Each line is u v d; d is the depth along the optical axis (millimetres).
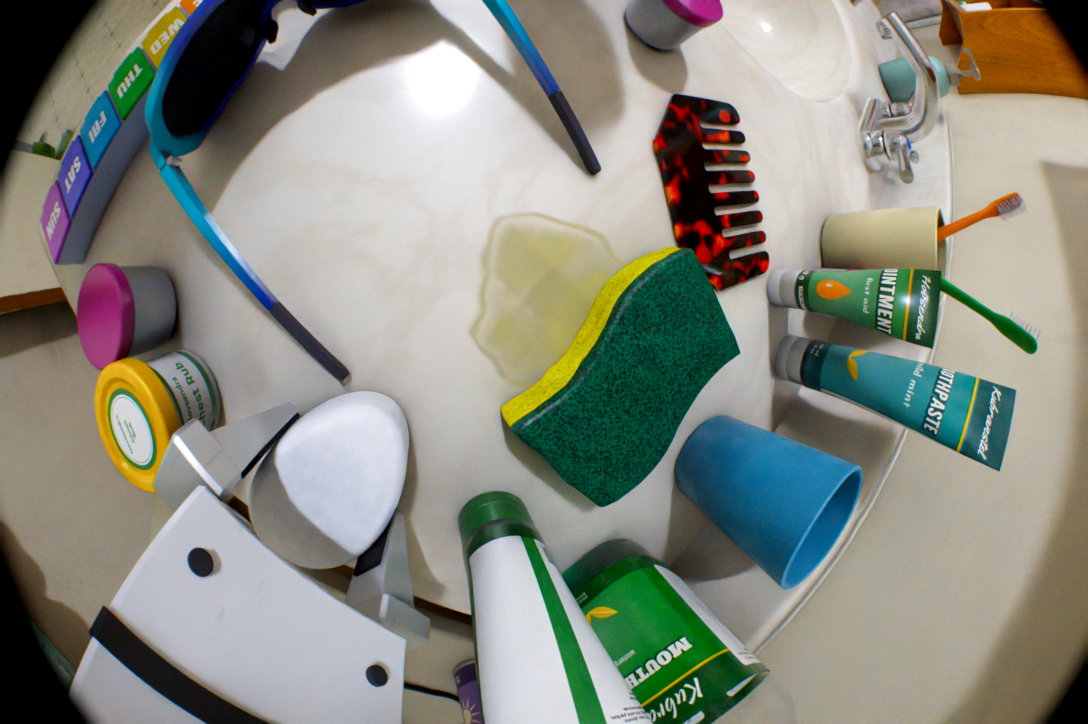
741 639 156
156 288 63
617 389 136
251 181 83
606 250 148
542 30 109
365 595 87
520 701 59
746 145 165
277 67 70
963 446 87
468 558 120
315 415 95
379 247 113
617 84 129
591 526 184
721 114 149
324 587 151
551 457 131
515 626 82
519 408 136
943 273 148
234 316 94
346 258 109
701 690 89
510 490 159
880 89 239
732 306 186
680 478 192
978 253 151
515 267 135
